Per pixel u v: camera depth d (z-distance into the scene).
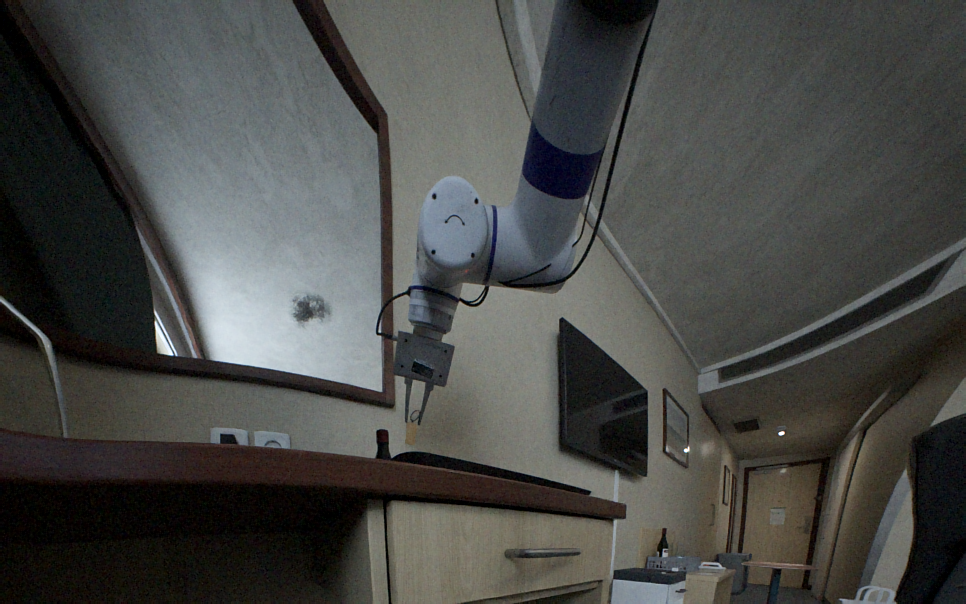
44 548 0.389
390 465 0.232
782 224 1.137
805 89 0.889
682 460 2.116
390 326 0.676
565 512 0.396
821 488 3.220
